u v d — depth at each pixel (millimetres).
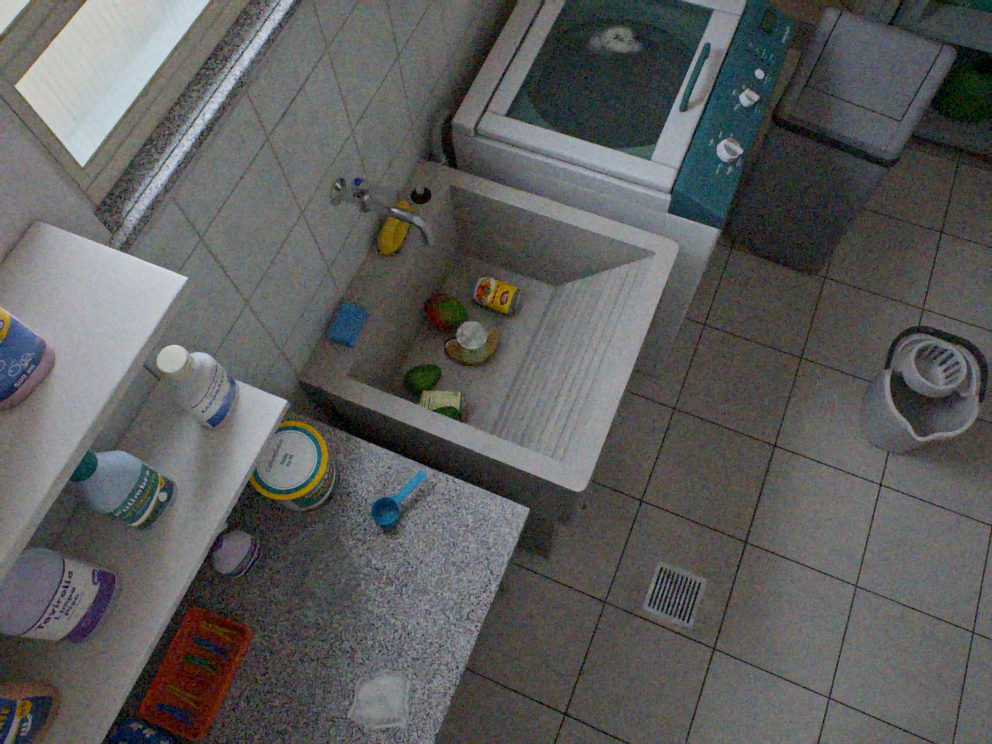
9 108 802
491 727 2120
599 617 2222
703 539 2295
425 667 1364
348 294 1673
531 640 2205
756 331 2556
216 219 1140
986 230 2668
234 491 1073
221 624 1406
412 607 1406
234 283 1248
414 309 1864
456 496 1484
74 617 934
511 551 1438
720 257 2674
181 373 972
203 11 1029
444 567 1431
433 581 1422
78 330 774
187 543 1047
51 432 731
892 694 2106
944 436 2109
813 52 2019
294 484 1354
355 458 1524
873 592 2214
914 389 2219
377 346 1711
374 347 1695
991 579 2212
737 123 1724
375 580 1428
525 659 2185
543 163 1737
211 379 1035
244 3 1090
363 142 1502
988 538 2258
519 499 1738
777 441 2404
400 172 1727
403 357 1918
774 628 2187
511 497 1754
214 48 1065
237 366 1352
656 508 2338
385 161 1630
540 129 1724
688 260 1839
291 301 1456
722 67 1811
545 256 1886
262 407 1121
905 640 2159
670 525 2316
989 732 2059
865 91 2002
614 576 2266
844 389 2461
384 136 1582
